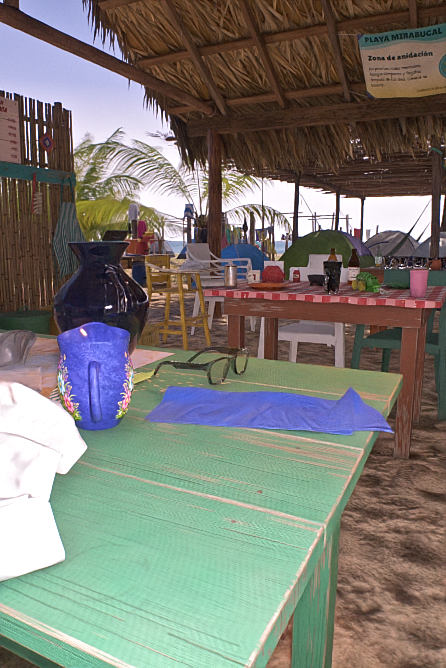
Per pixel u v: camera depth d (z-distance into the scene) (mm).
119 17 5005
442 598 1368
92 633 304
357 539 1657
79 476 515
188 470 531
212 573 363
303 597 907
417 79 4638
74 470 528
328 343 3023
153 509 452
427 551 1586
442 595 1381
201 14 4757
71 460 501
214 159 5933
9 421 500
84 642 297
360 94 5255
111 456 565
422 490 1979
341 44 4740
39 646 313
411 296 2163
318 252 8722
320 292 2347
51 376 895
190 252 5128
